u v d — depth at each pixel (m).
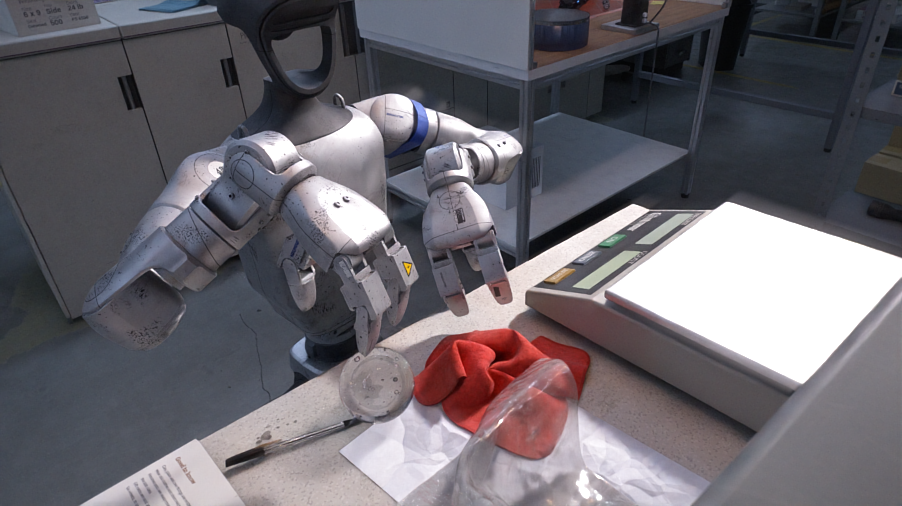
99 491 1.649
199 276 0.547
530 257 2.565
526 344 0.676
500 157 0.873
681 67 4.800
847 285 0.678
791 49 5.180
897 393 0.078
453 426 0.641
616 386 0.684
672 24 2.280
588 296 0.713
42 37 1.845
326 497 0.574
